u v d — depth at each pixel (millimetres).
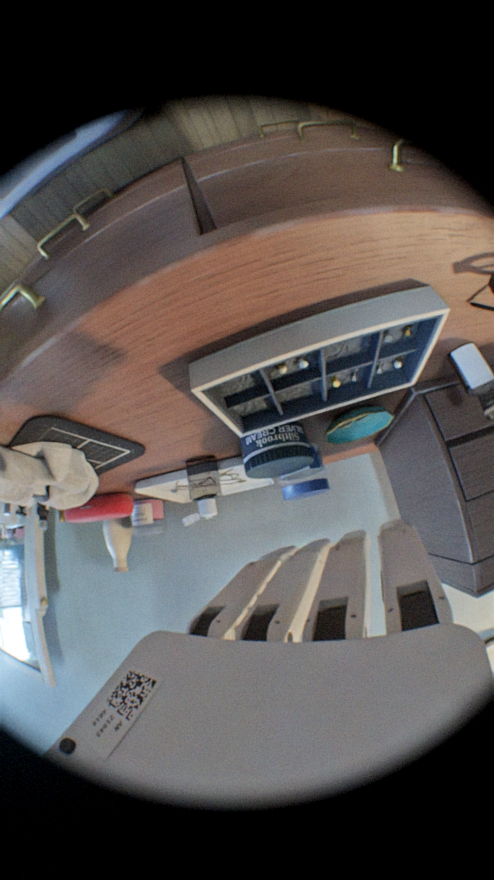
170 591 536
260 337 136
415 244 79
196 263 89
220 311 117
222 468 338
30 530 626
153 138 320
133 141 314
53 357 118
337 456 453
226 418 187
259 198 119
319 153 143
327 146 153
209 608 75
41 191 355
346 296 115
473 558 159
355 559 69
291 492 324
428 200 59
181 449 287
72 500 294
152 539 591
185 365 153
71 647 568
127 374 149
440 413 206
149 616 531
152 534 542
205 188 160
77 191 408
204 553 540
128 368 144
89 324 106
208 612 74
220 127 317
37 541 617
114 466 291
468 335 145
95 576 613
